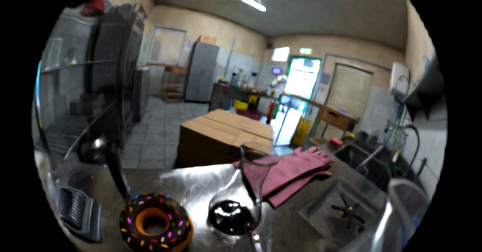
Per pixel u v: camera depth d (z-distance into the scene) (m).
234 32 3.653
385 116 1.346
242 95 2.109
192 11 2.758
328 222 0.189
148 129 1.682
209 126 1.204
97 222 0.053
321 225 0.184
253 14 2.725
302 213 0.192
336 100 2.427
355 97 2.011
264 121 3.627
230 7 2.540
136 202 0.106
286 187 0.247
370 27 1.045
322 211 0.224
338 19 1.507
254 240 0.132
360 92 1.896
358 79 1.908
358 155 0.708
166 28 2.717
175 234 0.093
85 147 0.515
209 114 1.513
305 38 2.939
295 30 2.937
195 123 1.187
